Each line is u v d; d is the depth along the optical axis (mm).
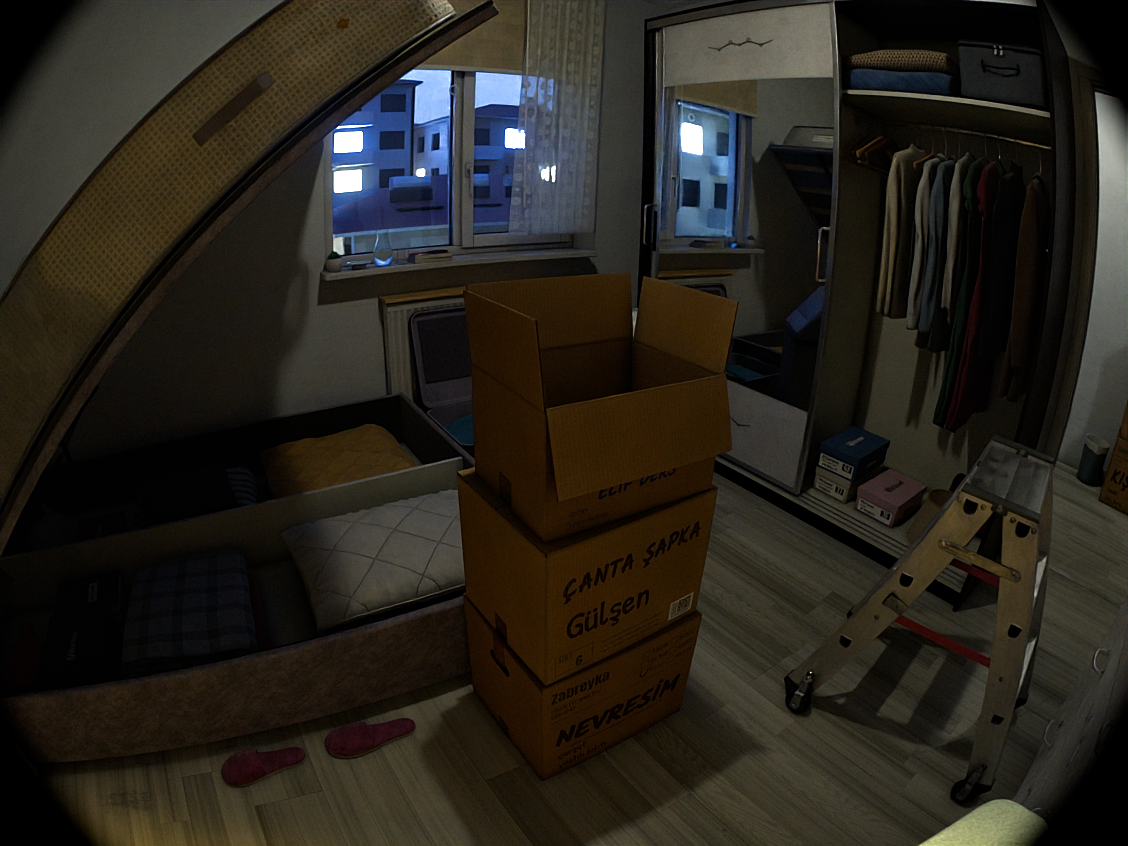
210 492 1900
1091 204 1345
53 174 1582
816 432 2431
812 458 2484
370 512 1786
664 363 1215
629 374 1325
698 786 1164
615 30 2852
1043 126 1214
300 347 2572
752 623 1733
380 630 1277
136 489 2098
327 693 1247
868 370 2495
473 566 1243
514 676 1171
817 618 1729
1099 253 2232
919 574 1072
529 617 1056
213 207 881
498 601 1168
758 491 2500
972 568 1284
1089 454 2389
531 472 968
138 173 726
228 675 1081
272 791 1051
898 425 2396
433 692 1456
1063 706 961
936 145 1898
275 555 1842
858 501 2168
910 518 2096
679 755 1263
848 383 2473
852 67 1739
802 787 1117
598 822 1078
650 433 985
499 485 1099
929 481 2281
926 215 1649
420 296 2695
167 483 1951
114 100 1642
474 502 1159
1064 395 1639
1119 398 2275
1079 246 1457
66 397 746
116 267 759
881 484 2166
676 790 1158
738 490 2557
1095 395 2447
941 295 1741
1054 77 1003
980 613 1621
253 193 850
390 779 1159
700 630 1716
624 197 3279
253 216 2243
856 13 1700
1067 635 1384
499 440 1063
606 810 1111
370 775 1161
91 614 1241
